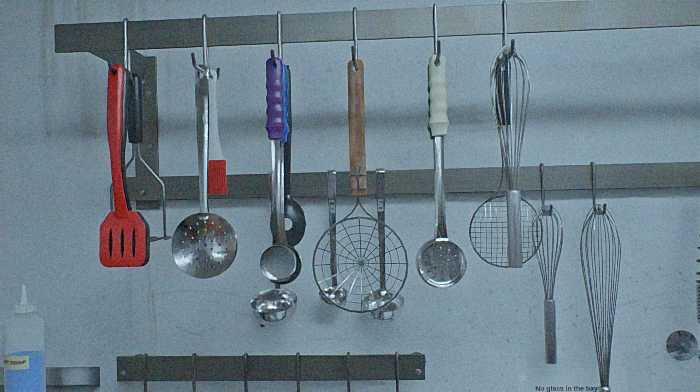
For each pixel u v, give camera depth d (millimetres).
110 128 1140
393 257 1447
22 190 1512
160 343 1484
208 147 1169
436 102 1127
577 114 1421
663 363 1403
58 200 1505
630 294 1409
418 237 1444
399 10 1169
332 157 1460
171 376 1389
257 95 1474
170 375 1389
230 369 1379
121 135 1146
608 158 1415
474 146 1437
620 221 1412
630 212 1411
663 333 1403
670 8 1135
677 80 1407
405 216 1446
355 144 1144
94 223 1498
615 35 1417
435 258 1146
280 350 1464
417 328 1442
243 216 1473
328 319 1457
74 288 1500
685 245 1402
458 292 1436
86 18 1505
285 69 1158
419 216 1444
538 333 1423
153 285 1487
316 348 1458
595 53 1420
